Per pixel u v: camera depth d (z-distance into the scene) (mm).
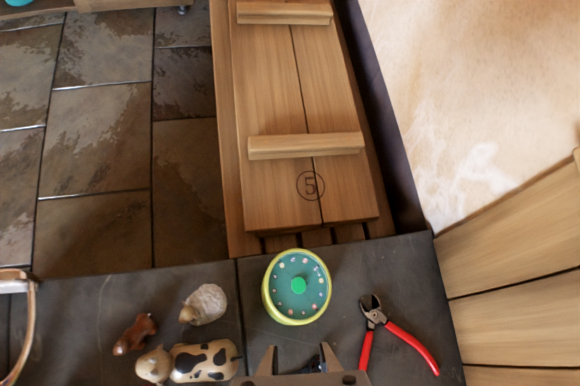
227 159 663
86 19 1253
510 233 385
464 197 482
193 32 1296
